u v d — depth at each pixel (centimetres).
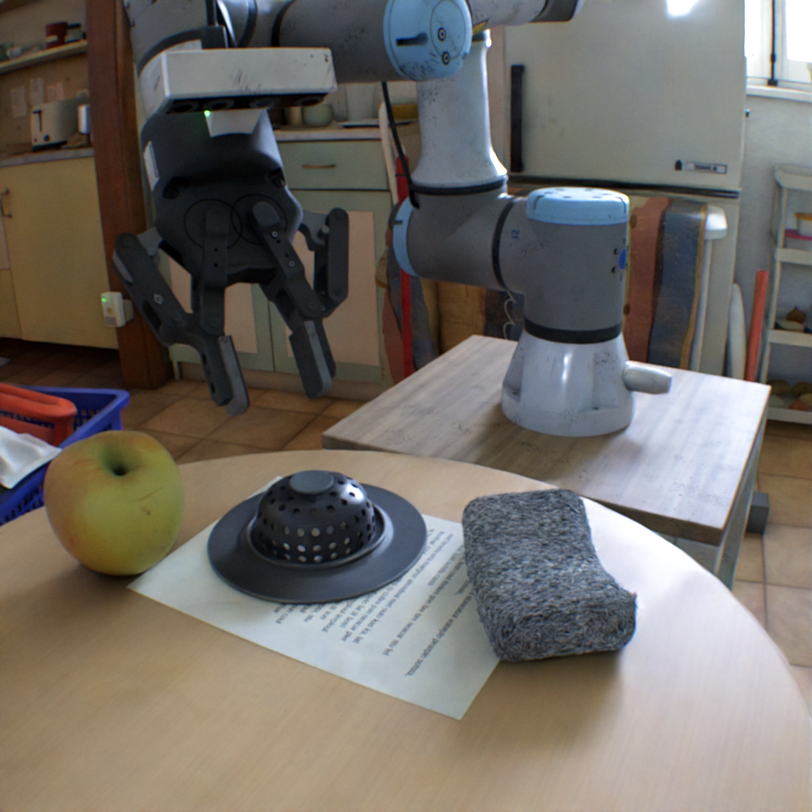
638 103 168.3
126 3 41.6
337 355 241.3
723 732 26.5
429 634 32.6
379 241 221.4
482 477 45.2
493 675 30.2
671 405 74.0
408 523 40.3
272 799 24.4
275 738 27.1
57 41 256.3
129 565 34.3
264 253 40.2
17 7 273.6
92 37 213.8
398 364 167.2
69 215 253.6
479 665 30.7
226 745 26.7
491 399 76.1
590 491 59.4
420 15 39.8
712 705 27.9
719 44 156.0
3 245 270.8
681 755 25.7
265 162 39.7
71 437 76.4
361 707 28.7
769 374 240.5
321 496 37.3
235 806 24.1
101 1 207.5
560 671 30.2
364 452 48.4
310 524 36.3
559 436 68.3
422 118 67.0
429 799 24.5
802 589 152.7
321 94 36.9
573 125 175.6
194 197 39.2
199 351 38.8
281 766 25.8
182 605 34.4
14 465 68.1
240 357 254.6
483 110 66.2
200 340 37.8
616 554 37.6
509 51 173.0
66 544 33.6
